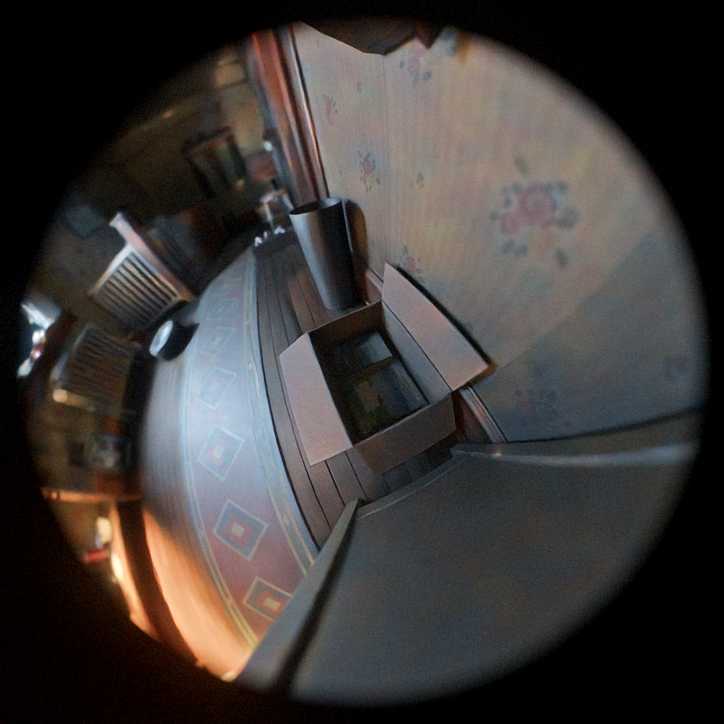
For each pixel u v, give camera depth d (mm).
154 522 346
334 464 514
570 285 109
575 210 64
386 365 658
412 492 339
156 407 692
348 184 424
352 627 52
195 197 1488
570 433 153
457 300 312
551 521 69
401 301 460
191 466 516
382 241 459
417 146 163
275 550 366
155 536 304
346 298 774
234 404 647
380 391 597
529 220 116
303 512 441
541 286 146
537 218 106
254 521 418
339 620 61
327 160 426
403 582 97
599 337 94
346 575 133
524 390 233
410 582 94
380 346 632
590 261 76
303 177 974
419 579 94
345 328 614
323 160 449
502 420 312
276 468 513
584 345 115
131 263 907
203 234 1583
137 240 520
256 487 481
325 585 115
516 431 276
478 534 118
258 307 944
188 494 450
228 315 955
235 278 1203
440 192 200
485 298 245
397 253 424
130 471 473
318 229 461
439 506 225
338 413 405
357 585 110
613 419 85
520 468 180
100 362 475
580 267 89
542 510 88
